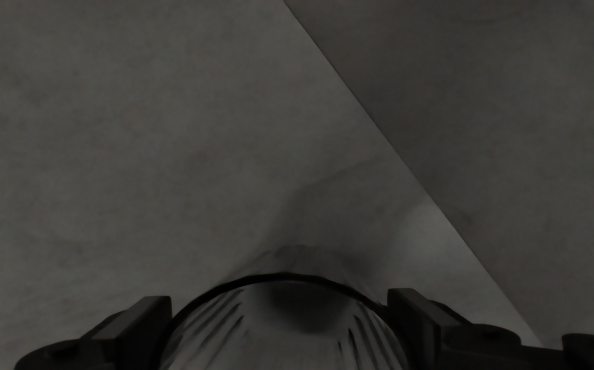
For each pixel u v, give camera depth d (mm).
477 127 197
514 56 199
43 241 201
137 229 200
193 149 201
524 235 193
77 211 201
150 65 205
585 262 191
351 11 203
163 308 112
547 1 200
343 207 197
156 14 207
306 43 201
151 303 108
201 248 198
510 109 197
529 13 200
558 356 79
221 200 199
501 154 196
